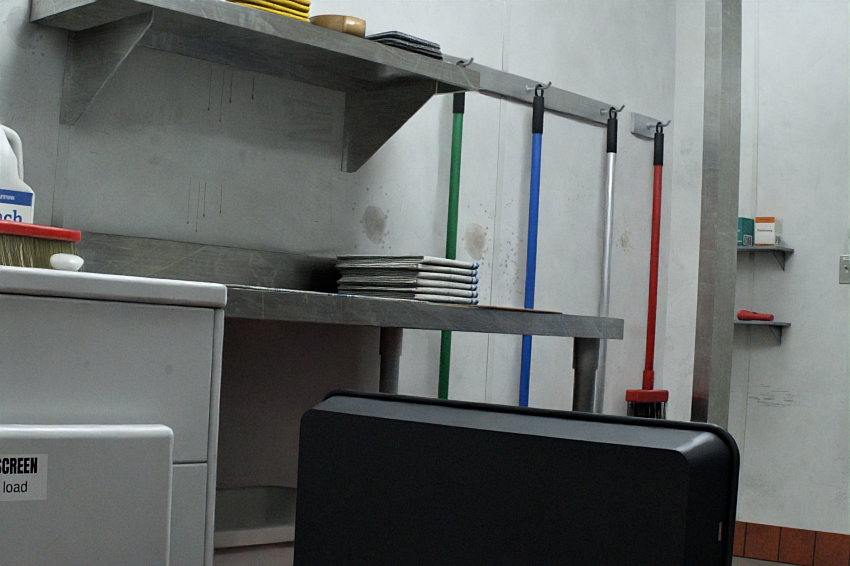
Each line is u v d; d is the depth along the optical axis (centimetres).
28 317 129.8
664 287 362.1
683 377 357.8
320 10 260.9
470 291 252.5
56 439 128.6
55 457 128.5
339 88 263.4
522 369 305.4
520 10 310.8
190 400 146.0
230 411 245.1
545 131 318.7
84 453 131.3
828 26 478.2
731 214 359.5
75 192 218.1
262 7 219.9
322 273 257.5
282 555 187.3
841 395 465.8
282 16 216.6
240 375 246.9
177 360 144.6
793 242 484.9
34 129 211.4
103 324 137.0
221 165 242.6
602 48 337.6
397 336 266.7
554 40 321.4
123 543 134.9
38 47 211.3
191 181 237.3
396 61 237.9
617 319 232.6
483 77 298.7
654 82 357.3
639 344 352.6
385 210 276.4
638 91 351.0
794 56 488.5
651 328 347.2
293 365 257.2
